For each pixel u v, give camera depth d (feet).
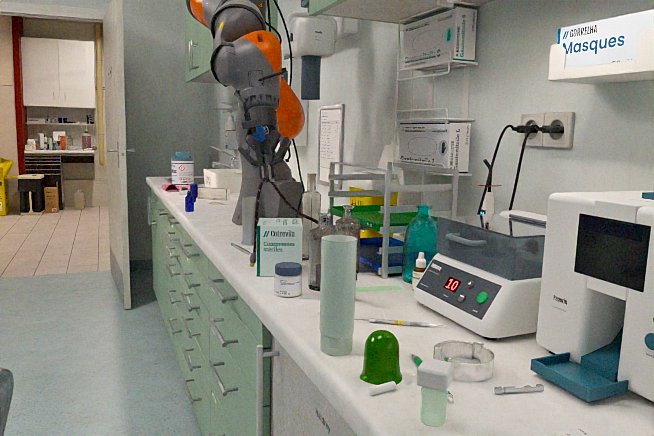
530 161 3.793
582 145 3.370
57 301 12.100
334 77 6.909
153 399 7.821
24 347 9.502
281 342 2.892
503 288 2.714
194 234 5.555
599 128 3.247
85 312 11.436
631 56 2.647
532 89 3.748
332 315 2.464
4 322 10.684
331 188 4.673
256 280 3.731
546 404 2.071
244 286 3.649
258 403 3.411
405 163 4.672
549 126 3.449
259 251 3.805
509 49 3.944
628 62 2.650
